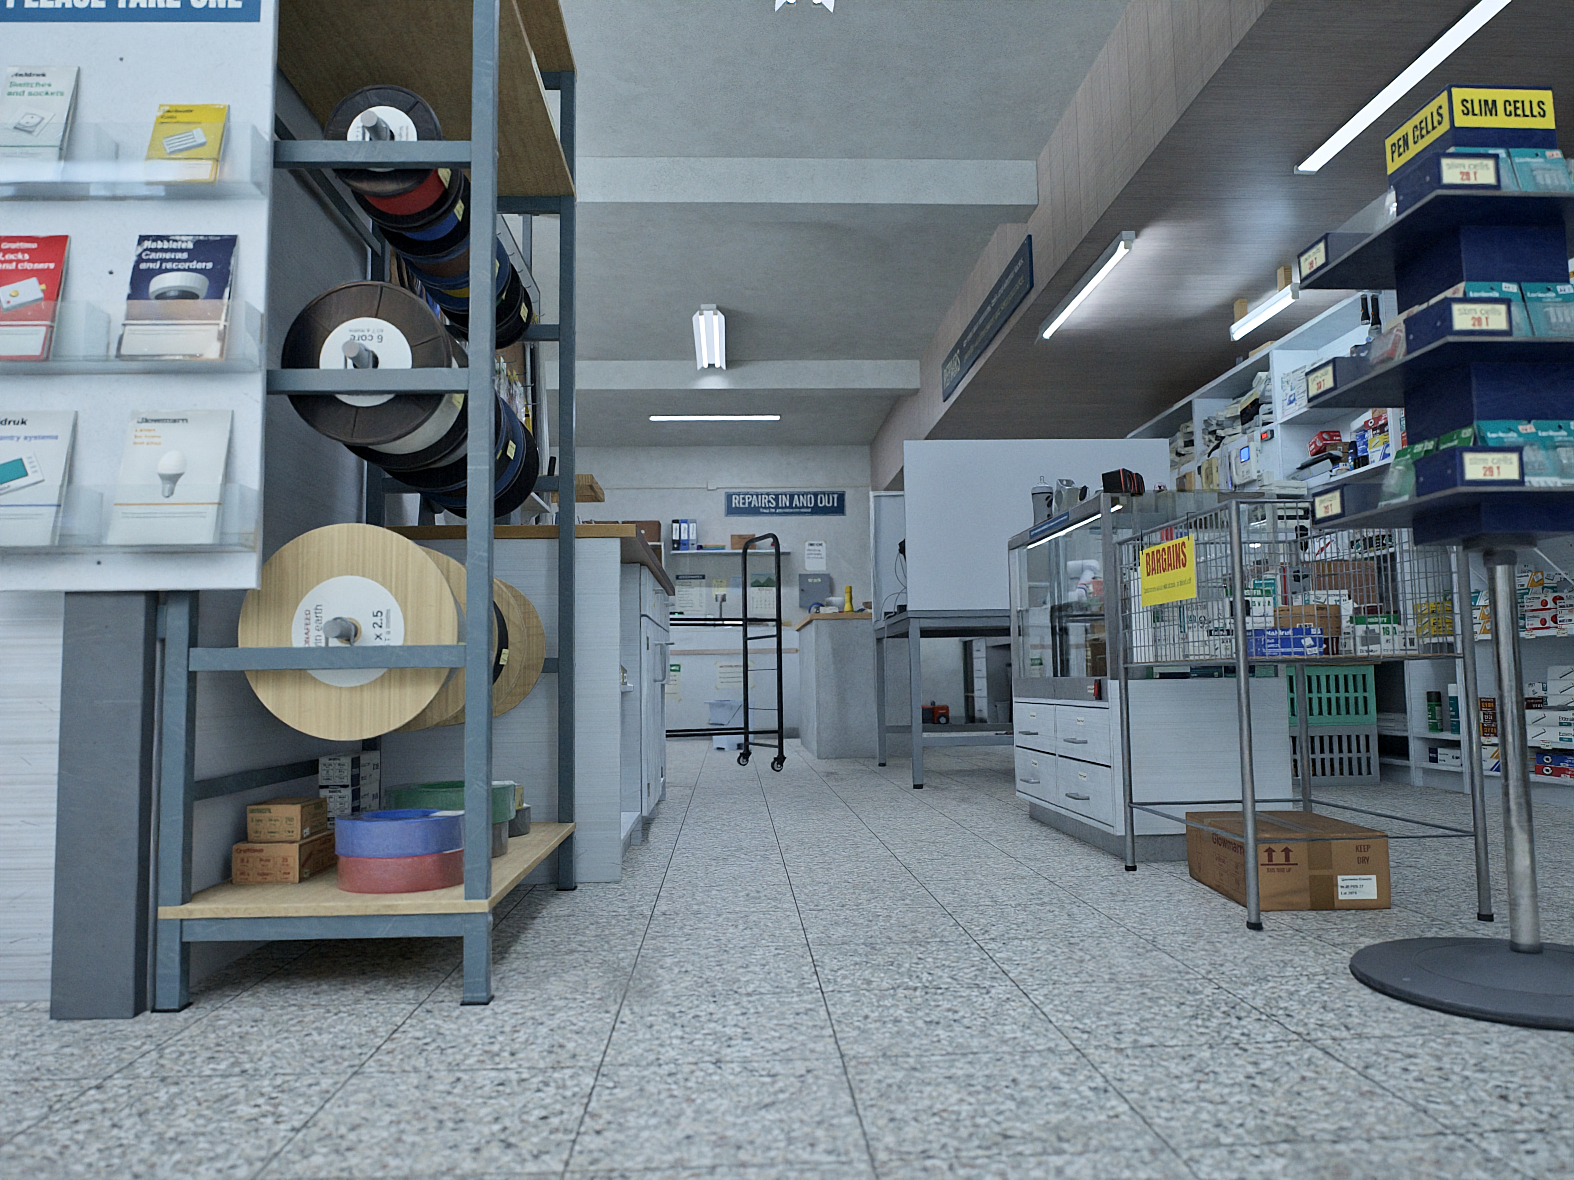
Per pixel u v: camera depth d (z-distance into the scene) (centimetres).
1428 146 171.2
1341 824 232.4
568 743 256.7
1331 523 181.6
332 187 231.8
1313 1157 106.7
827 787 489.4
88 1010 157.6
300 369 170.6
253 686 171.1
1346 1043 139.5
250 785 189.2
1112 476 294.5
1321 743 500.7
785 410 996.9
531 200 268.0
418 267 217.2
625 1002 163.7
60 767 160.3
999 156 516.1
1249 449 580.3
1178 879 254.5
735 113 473.3
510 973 181.1
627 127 483.6
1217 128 364.2
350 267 254.5
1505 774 165.3
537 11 246.6
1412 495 173.0
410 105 179.5
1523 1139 109.4
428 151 174.6
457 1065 137.2
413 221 190.0
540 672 255.0
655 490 1134.7
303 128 226.4
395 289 177.3
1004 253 583.1
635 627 327.5
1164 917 214.9
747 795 460.4
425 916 164.4
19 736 170.0
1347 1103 119.9
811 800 437.2
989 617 483.5
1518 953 162.4
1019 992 165.5
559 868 254.1
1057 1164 106.5
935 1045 142.2
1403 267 178.2
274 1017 158.1
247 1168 108.0
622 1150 111.5
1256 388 585.5
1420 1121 114.6
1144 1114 118.3
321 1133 116.5
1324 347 557.3
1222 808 279.6
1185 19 349.5
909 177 516.2
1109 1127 115.1
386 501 280.2
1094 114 437.7
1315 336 541.0
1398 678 498.4
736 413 1005.1
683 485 1134.0
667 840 332.3
